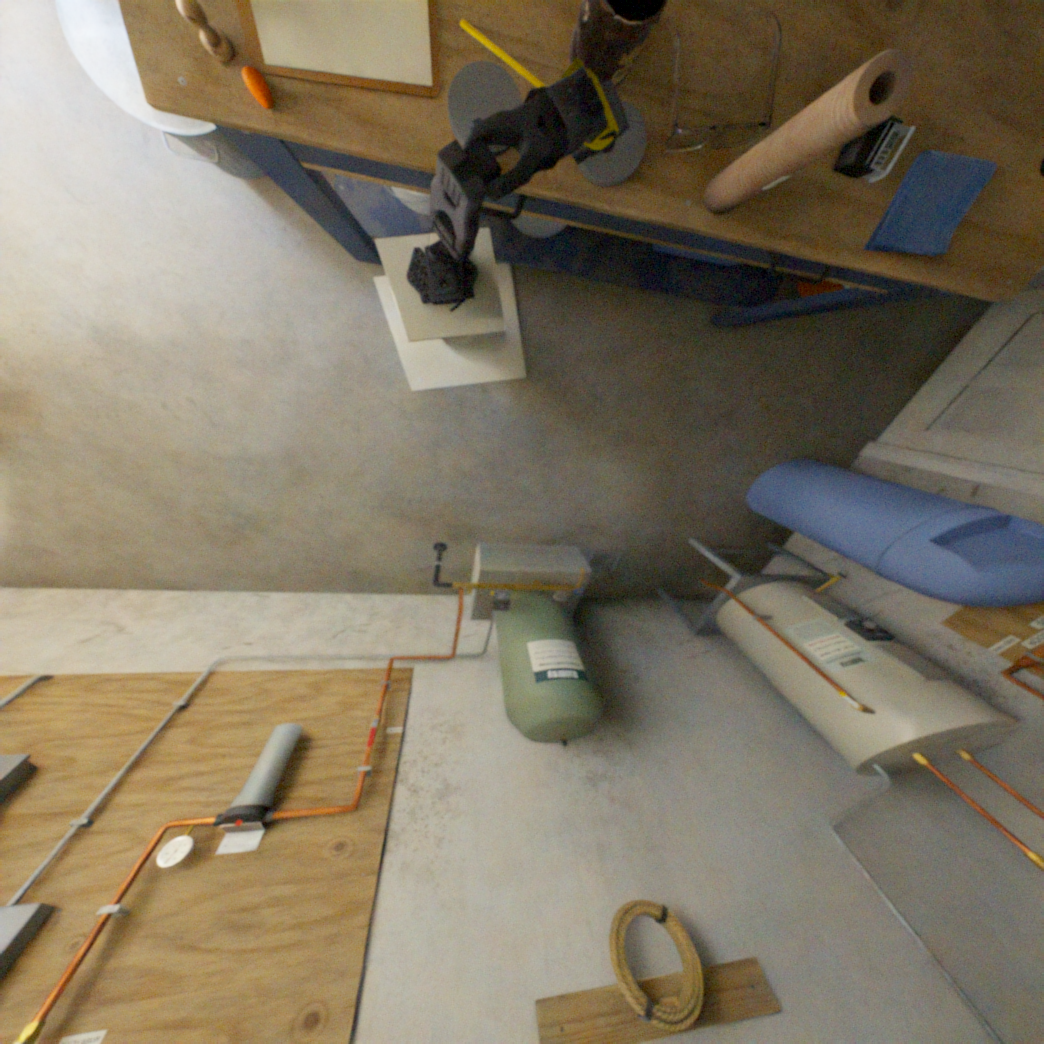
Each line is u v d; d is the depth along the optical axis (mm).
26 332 1211
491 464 1716
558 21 440
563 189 535
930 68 501
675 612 2236
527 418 1596
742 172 481
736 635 1797
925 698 1196
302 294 1234
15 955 787
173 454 1516
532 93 329
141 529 1715
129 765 1135
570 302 1340
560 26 443
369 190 963
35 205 1037
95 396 1351
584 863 1084
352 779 1203
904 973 952
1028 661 1258
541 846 1109
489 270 565
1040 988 958
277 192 1076
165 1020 744
